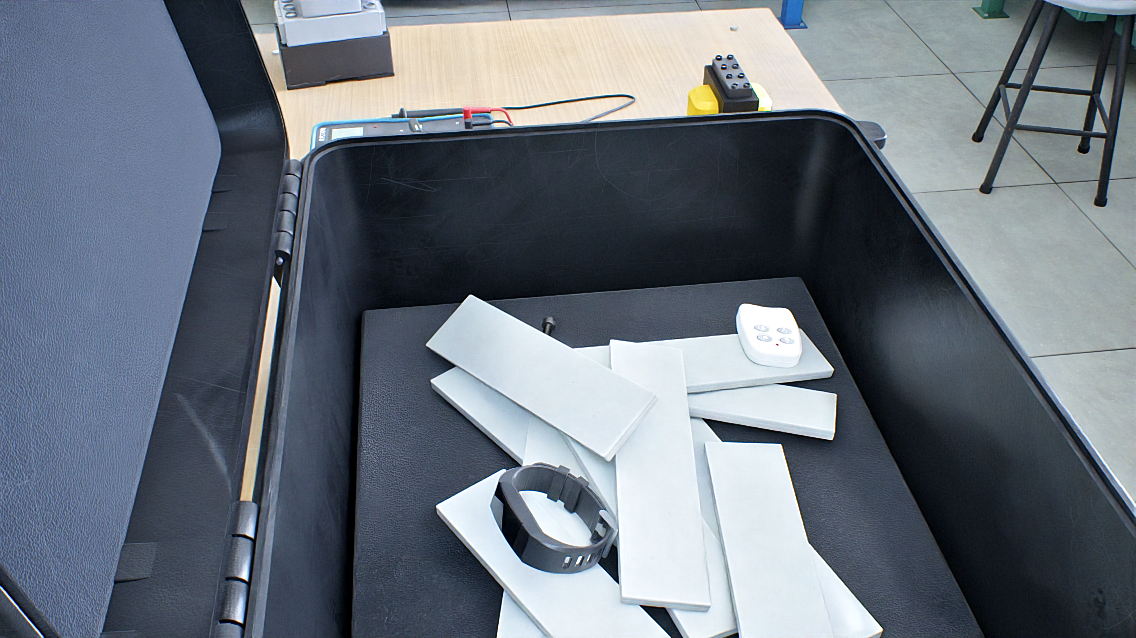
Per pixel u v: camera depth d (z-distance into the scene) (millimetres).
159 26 648
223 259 624
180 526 464
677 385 701
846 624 586
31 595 377
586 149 778
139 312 525
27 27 471
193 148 662
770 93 1219
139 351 515
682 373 710
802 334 784
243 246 633
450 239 805
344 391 721
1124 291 2197
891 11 3349
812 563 609
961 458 625
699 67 1273
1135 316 2131
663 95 1215
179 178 625
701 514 649
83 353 457
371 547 638
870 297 744
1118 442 1853
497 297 838
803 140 797
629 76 1253
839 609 594
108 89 548
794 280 851
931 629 593
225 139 726
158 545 457
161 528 464
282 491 506
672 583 587
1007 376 575
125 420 483
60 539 405
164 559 451
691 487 640
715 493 648
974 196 2487
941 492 649
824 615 580
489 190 786
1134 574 476
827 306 819
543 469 634
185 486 483
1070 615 523
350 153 756
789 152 801
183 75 674
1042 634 547
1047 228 2381
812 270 845
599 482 648
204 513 469
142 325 526
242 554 458
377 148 757
